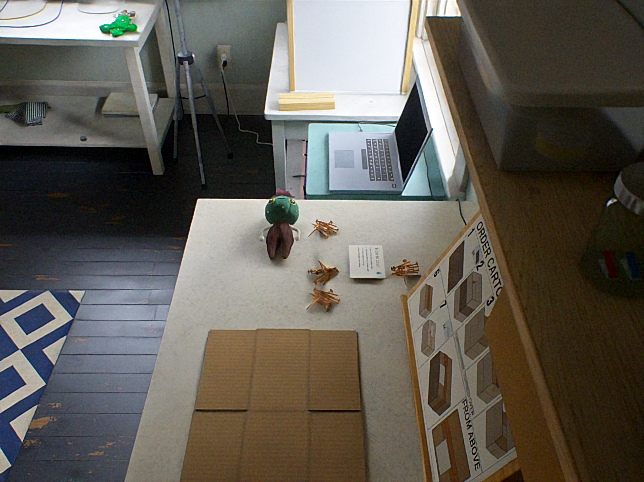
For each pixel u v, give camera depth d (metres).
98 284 2.440
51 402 2.031
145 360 2.163
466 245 1.029
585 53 0.677
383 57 2.058
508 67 0.649
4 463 1.866
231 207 1.407
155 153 2.917
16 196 2.860
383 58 2.061
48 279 2.457
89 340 2.227
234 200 1.427
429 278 1.118
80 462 1.874
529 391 0.645
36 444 1.918
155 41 3.182
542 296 0.556
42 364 2.139
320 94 2.085
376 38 2.010
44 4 2.736
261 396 1.017
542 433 0.608
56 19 2.615
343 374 1.052
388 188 1.710
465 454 0.850
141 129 3.048
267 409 0.998
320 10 1.944
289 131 2.120
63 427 1.963
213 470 0.919
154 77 3.329
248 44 3.193
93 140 2.965
